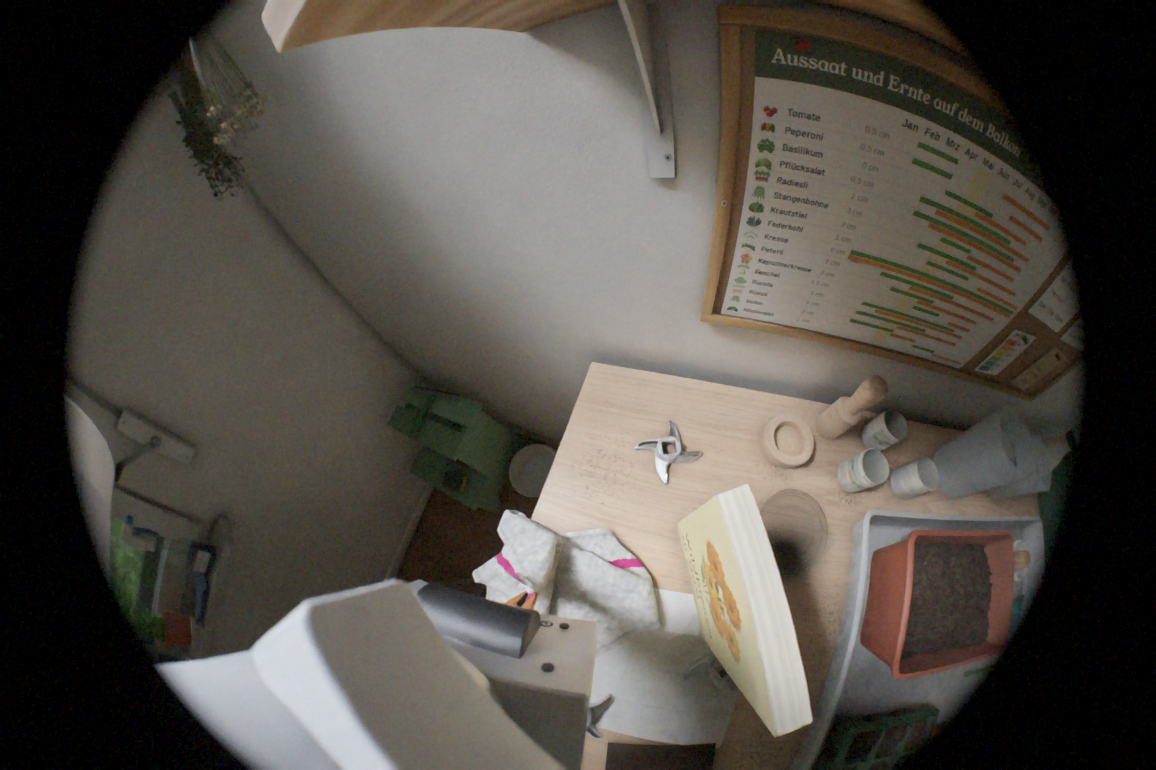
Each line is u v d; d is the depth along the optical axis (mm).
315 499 640
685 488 326
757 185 165
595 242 291
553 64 137
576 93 156
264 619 360
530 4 71
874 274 163
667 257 275
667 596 254
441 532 1059
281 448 537
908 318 168
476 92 166
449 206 300
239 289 377
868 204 123
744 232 205
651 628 227
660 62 116
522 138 204
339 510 728
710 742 124
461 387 990
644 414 400
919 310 154
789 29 58
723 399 381
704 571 182
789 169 141
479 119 191
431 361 863
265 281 441
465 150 225
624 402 419
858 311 202
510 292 420
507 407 986
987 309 91
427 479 981
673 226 240
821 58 64
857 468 227
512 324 499
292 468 570
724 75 104
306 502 607
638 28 74
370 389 845
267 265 434
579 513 340
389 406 935
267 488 484
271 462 504
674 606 245
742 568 108
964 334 127
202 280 277
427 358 853
